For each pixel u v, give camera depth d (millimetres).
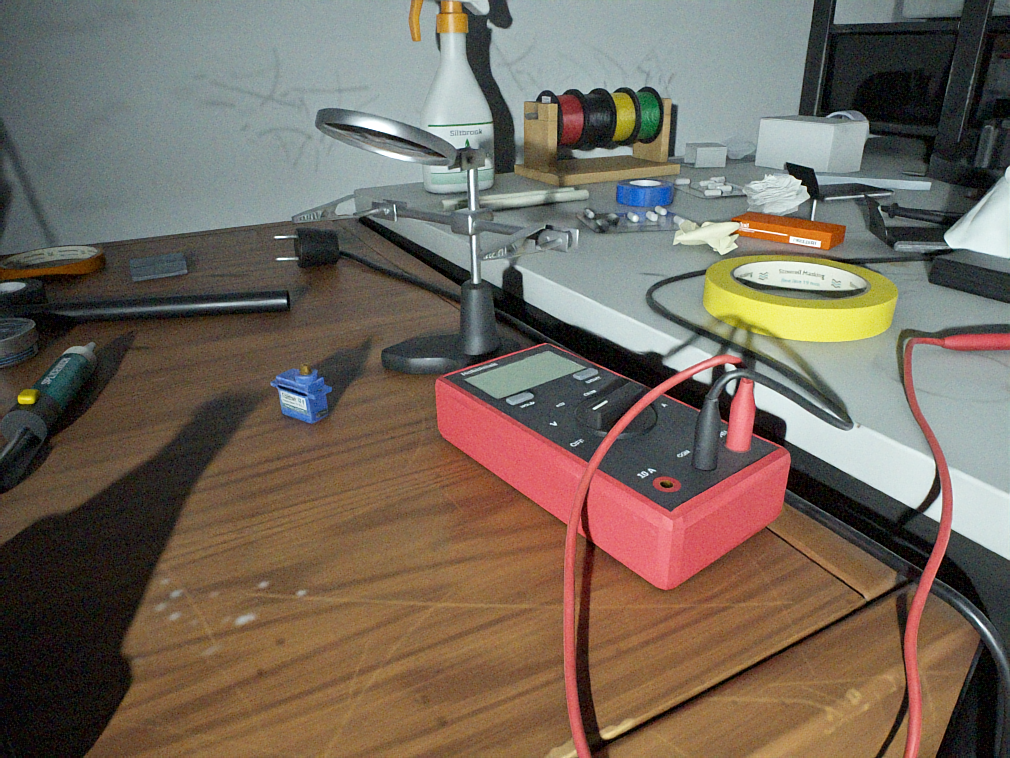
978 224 504
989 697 272
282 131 835
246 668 219
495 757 190
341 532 281
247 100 805
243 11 770
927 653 222
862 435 295
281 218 872
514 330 482
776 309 379
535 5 926
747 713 202
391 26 850
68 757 190
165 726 199
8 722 200
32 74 701
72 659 222
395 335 475
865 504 306
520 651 224
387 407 379
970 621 229
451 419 331
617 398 288
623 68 1024
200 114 787
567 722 200
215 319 508
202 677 215
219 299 508
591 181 834
